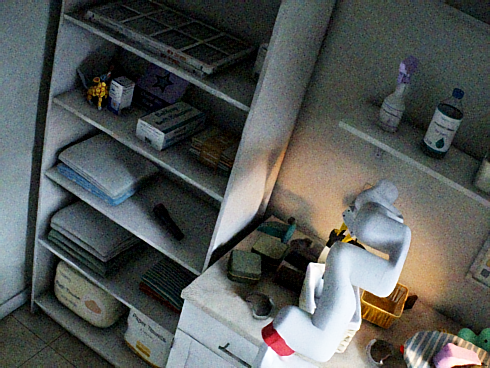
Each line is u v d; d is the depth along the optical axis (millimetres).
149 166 2538
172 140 2202
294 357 1516
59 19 2137
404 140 1921
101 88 2266
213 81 1959
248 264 2090
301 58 1984
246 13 2168
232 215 2155
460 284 2145
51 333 2854
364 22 1985
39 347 2770
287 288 2122
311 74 2135
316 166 2275
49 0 2144
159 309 2518
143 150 2158
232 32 2225
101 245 2520
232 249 2217
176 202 2520
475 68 1853
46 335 2836
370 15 1966
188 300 2003
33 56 2223
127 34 2044
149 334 2626
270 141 2116
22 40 2132
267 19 2136
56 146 2465
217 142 2159
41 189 2521
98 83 2273
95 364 2782
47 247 2646
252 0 2138
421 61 1936
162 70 2402
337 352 1938
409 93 1997
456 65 1881
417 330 2108
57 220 2604
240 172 2022
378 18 1956
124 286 2569
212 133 2205
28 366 2670
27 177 2542
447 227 2096
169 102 2350
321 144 2232
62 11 2116
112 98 2280
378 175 2162
